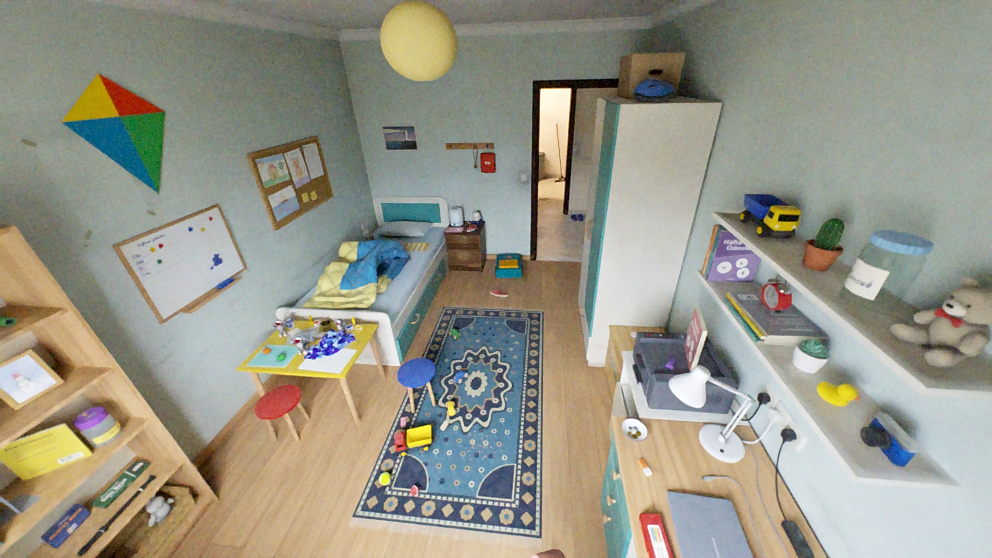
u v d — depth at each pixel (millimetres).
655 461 1433
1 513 1308
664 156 2058
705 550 1143
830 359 1157
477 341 3187
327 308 2846
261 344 2456
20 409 1325
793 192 1364
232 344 2441
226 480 2137
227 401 2415
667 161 2070
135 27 1809
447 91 3716
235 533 1885
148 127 1871
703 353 1747
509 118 3777
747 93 1694
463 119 3833
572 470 2141
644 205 2210
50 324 1417
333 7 2389
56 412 1538
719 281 1596
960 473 804
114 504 1636
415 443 2214
